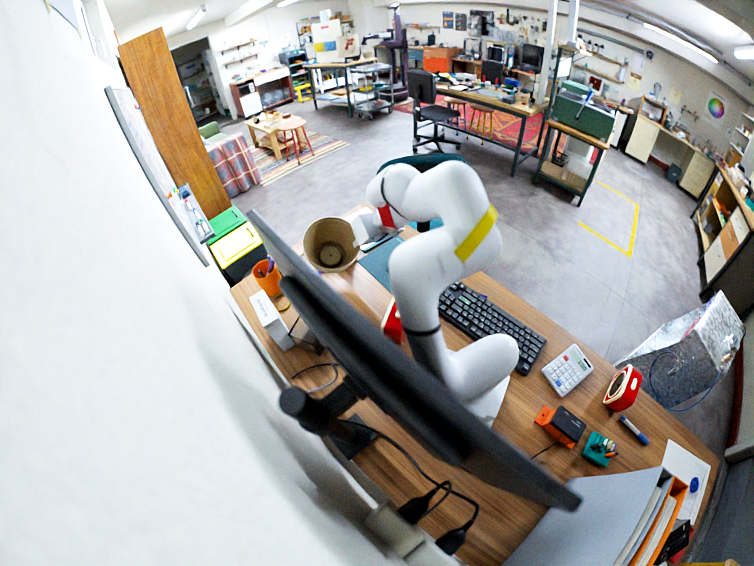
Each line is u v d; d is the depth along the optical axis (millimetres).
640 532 134
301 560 113
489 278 840
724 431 570
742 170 956
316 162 3013
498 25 3608
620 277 1601
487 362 383
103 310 129
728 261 963
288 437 371
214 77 4724
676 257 1631
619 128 2863
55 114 120
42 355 55
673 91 1927
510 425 546
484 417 500
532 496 174
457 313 756
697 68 1303
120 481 58
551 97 1764
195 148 1499
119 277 180
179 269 455
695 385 459
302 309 350
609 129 1562
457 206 344
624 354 1226
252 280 923
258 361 673
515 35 3529
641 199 2234
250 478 167
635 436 430
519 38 3519
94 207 180
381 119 3814
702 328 475
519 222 2075
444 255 335
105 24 603
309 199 2510
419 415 250
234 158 2459
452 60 4493
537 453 475
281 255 342
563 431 462
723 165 1227
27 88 65
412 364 225
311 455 399
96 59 333
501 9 3323
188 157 1497
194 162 1547
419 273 330
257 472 187
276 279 838
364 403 628
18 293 52
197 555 58
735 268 912
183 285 416
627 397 446
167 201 672
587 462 434
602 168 2679
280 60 4806
